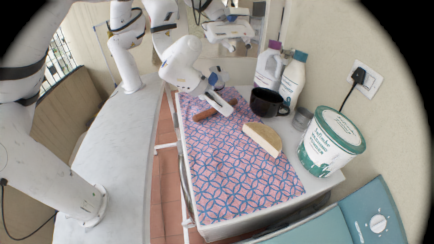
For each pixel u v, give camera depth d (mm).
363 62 157
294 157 365
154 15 213
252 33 338
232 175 341
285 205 295
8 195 386
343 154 216
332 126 227
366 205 201
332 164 251
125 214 282
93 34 1035
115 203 296
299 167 345
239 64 566
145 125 442
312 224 258
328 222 253
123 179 332
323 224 253
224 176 341
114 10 231
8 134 64
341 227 239
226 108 373
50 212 803
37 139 733
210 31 294
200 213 295
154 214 1135
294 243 242
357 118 256
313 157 293
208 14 294
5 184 71
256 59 545
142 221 275
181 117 475
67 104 1145
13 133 72
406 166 115
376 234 158
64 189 179
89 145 416
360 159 277
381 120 174
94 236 250
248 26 325
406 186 116
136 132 426
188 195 554
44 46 59
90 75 1548
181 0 278
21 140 87
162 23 251
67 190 186
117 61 458
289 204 297
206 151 384
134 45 454
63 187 177
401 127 115
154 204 1184
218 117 465
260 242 254
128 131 433
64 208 189
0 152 56
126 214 282
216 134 419
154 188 1269
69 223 262
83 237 246
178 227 1073
